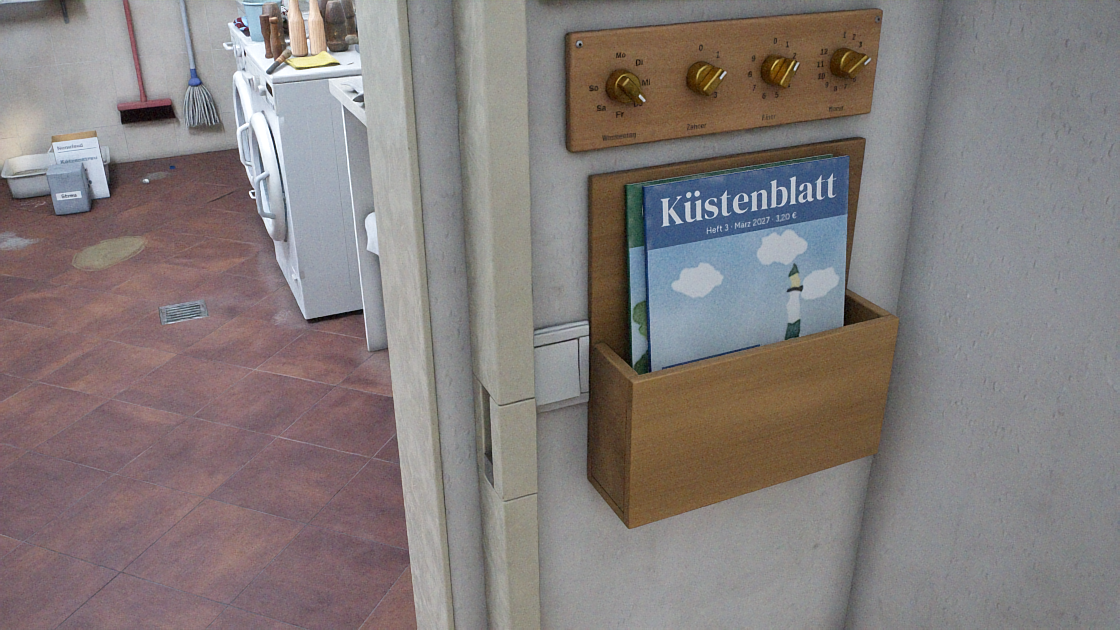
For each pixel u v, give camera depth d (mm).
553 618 973
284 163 3054
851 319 928
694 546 1018
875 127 890
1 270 3771
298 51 3191
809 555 1107
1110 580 815
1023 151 816
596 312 828
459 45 679
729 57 779
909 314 984
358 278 3319
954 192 897
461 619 921
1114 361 773
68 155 4413
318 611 2052
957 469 962
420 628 1051
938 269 935
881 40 852
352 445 2631
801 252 868
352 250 3269
